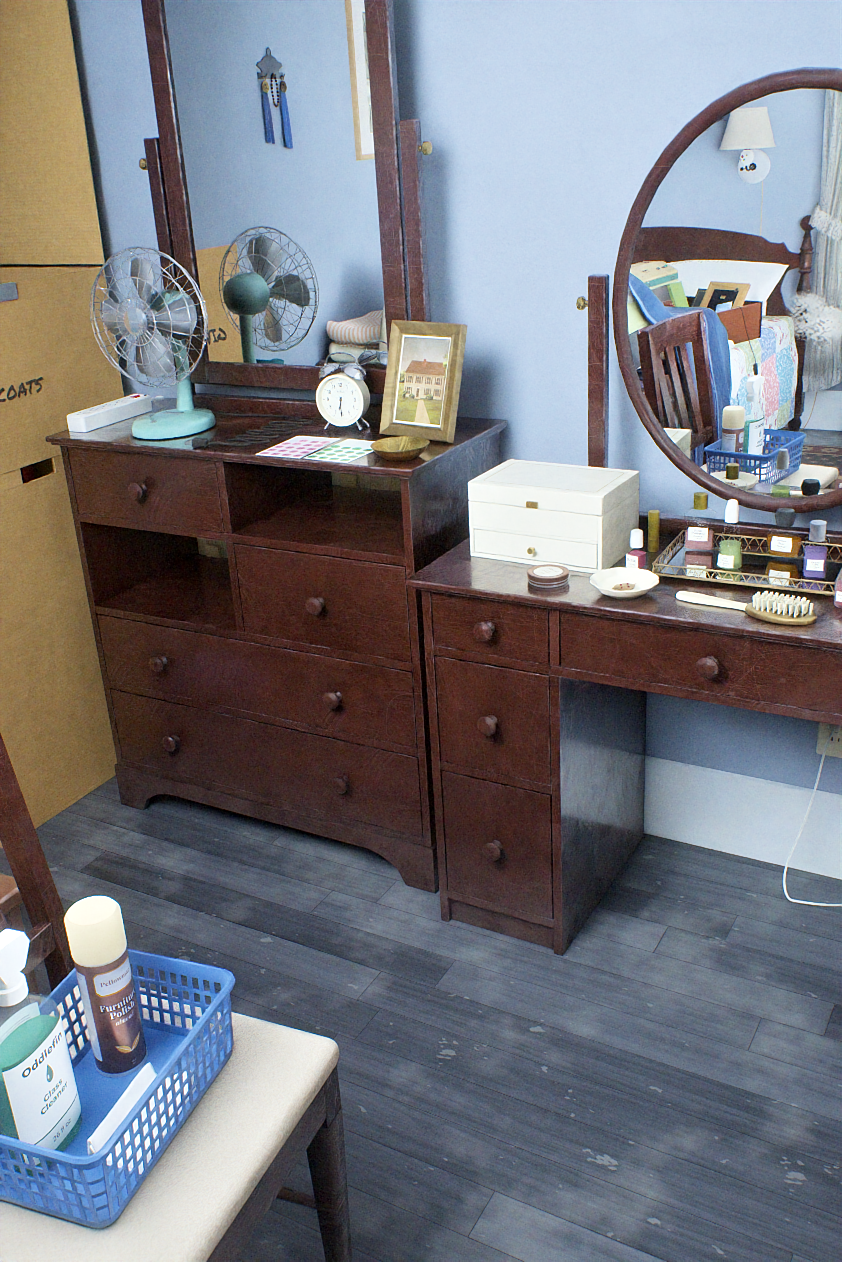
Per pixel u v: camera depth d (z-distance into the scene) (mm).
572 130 2151
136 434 2441
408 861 2471
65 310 2646
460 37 2189
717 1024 2067
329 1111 1447
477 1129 1883
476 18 2161
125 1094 1330
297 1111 1346
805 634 1766
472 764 2194
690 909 2369
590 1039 2052
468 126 2244
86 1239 1190
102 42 2579
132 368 2885
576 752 2158
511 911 2282
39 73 2624
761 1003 2108
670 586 1978
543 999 2152
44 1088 1241
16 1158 1187
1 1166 1206
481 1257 1669
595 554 2041
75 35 2607
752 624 1812
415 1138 1873
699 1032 2051
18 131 2712
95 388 2760
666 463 2298
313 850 2647
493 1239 1695
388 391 2319
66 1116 1282
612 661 1964
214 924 2418
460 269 2361
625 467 2344
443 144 2282
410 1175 1808
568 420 2367
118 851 2691
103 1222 1193
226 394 2772
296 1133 1371
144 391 2894
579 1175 1789
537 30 2116
